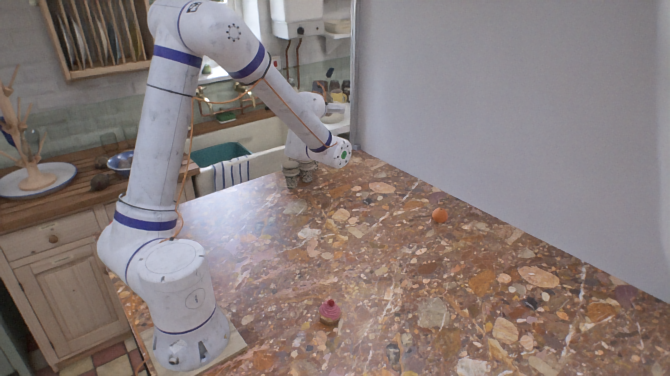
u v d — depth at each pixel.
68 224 1.789
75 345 2.043
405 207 1.698
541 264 1.380
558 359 1.064
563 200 1.381
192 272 0.944
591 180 1.288
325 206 1.716
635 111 1.136
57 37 1.752
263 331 1.160
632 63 1.107
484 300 1.245
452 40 1.532
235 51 0.935
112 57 1.917
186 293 0.953
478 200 1.668
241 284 1.325
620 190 1.230
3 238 1.666
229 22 0.899
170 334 1.003
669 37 1.028
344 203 1.734
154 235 1.061
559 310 1.206
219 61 0.957
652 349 1.085
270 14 2.495
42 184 1.836
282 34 2.434
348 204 1.726
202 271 0.976
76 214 1.792
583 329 1.145
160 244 1.027
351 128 2.157
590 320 1.172
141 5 1.952
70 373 2.060
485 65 1.456
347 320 1.189
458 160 1.686
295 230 1.574
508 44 1.365
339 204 1.728
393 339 1.128
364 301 1.251
